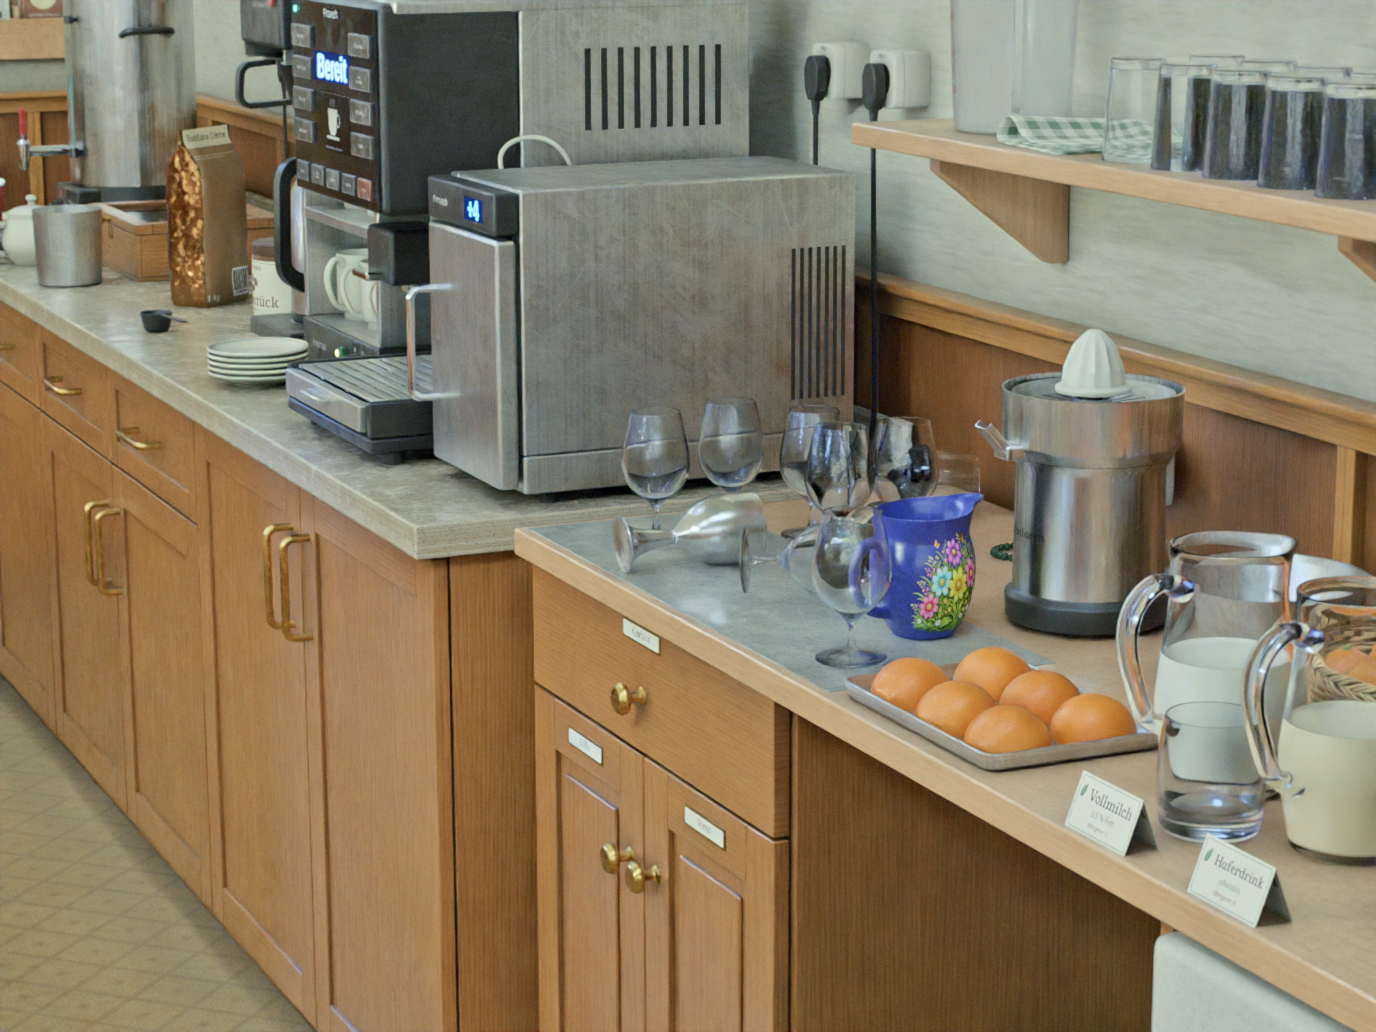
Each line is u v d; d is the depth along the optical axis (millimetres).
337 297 4423
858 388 3789
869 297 3738
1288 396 2926
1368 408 2831
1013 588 2949
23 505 5487
